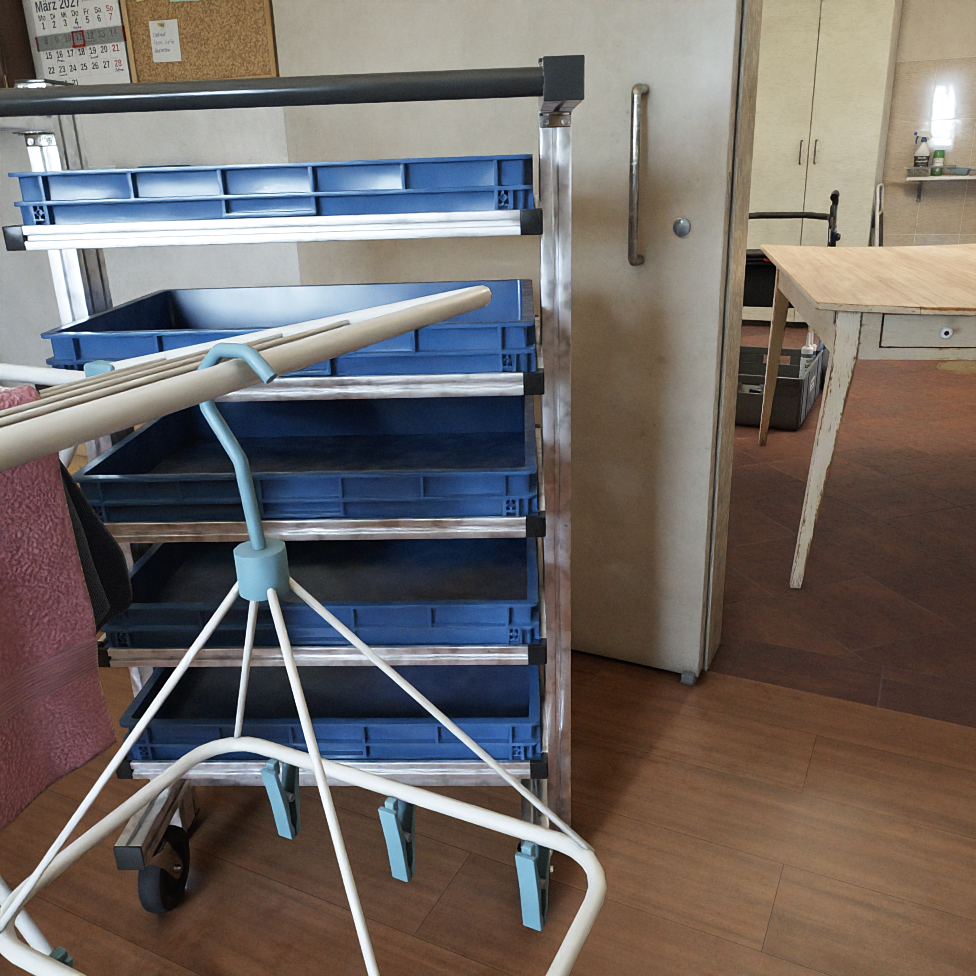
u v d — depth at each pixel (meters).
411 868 0.529
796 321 5.741
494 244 1.854
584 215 1.749
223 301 1.442
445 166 1.003
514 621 1.196
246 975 1.291
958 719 1.808
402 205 1.019
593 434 1.892
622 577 1.971
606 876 1.446
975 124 5.434
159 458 1.400
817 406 4.023
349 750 1.279
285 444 1.472
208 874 1.478
